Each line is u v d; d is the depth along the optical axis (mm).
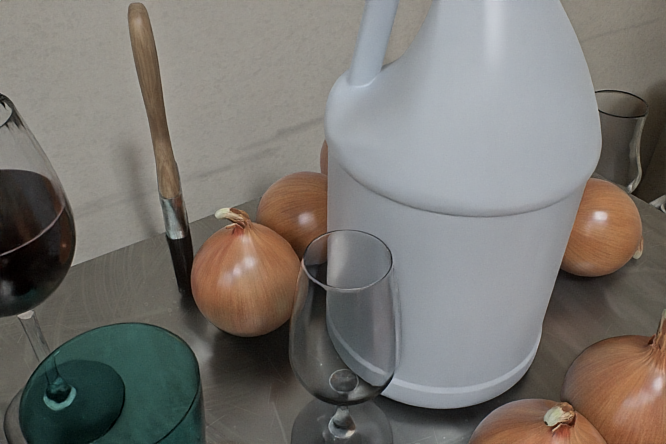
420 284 350
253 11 609
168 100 609
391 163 314
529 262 345
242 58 630
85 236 637
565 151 310
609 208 476
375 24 342
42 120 550
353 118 346
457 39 294
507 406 340
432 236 328
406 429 413
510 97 295
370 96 353
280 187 496
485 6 291
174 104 615
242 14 604
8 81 517
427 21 308
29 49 514
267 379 443
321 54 683
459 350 379
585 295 511
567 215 343
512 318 372
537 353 463
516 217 319
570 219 351
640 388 339
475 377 398
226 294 416
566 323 487
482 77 293
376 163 319
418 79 304
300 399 430
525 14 294
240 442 404
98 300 501
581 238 479
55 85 541
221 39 606
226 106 650
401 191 316
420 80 303
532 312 383
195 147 655
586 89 320
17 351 460
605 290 515
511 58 293
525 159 302
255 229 426
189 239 475
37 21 506
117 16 539
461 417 420
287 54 658
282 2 622
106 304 497
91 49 542
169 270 529
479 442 331
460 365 388
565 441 304
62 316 487
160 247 551
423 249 335
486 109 295
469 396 407
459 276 341
